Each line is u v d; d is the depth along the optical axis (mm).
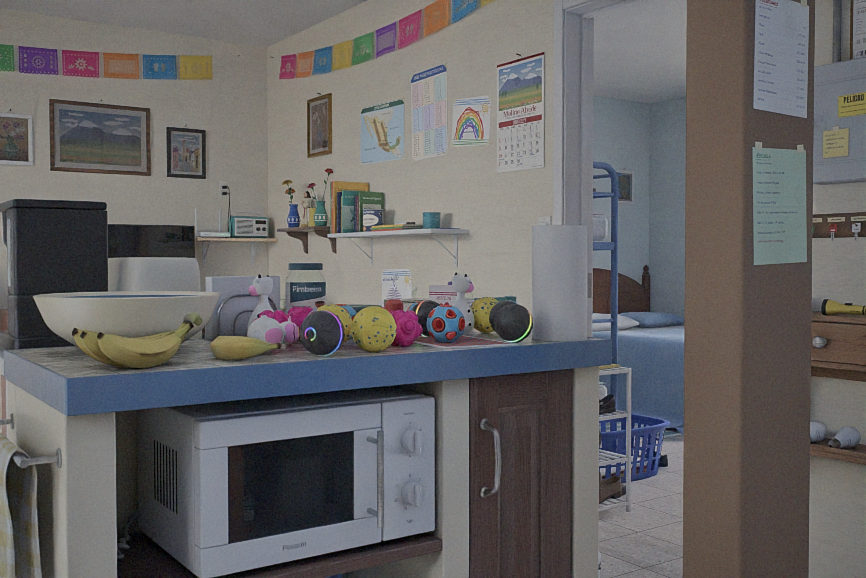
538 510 1766
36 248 1724
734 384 1458
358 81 4801
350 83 4872
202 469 1370
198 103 5492
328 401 1556
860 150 2430
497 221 3853
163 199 5382
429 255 4280
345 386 1462
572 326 1766
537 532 1765
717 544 1490
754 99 1448
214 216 5567
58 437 1274
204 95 5512
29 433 1444
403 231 4076
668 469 4622
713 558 1498
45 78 4987
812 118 1543
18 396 1516
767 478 1493
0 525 1294
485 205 3919
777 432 1506
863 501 2530
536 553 1763
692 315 1525
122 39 5222
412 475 1592
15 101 4902
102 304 1410
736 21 1442
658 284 7756
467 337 1832
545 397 1759
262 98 5732
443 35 4155
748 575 1469
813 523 2658
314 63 5212
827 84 2505
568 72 3500
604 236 4784
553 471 1776
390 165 4552
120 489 1642
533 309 1806
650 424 4619
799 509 1548
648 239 7837
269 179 5748
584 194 3546
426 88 4274
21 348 1714
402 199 4465
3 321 4799
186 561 1426
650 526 3631
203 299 1505
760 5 1451
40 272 1729
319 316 1481
